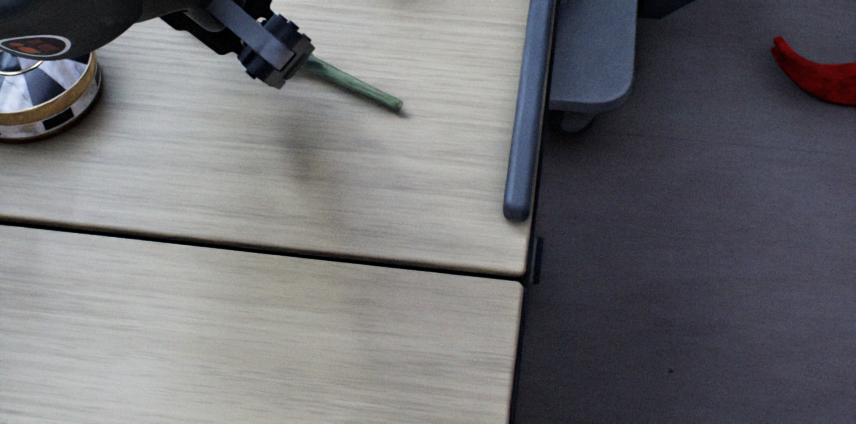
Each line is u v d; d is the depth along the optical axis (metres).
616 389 1.285
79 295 0.522
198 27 0.498
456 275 0.524
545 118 0.585
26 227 0.555
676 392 1.281
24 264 0.534
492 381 0.489
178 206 0.552
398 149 0.570
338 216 0.546
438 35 0.619
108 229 0.547
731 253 1.393
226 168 0.566
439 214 0.545
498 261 0.527
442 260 0.529
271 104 0.591
